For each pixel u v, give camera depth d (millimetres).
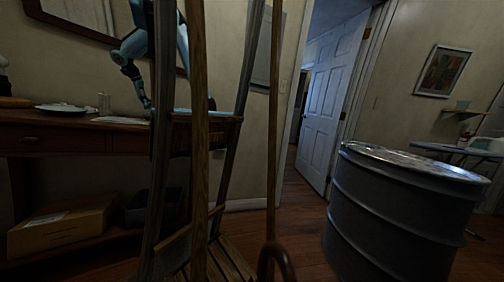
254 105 1539
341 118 2119
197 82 394
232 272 813
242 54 1402
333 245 1384
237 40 1366
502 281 1874
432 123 2430
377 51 1868
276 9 684
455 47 2180
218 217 1100
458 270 1815
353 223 1224
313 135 2626
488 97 2578
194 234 438
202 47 401
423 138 2453
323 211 2041
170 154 721
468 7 2116
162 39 509
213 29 1292
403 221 1060
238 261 863
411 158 1394
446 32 2117
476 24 2210
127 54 936
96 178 1267
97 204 1148
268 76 1500
